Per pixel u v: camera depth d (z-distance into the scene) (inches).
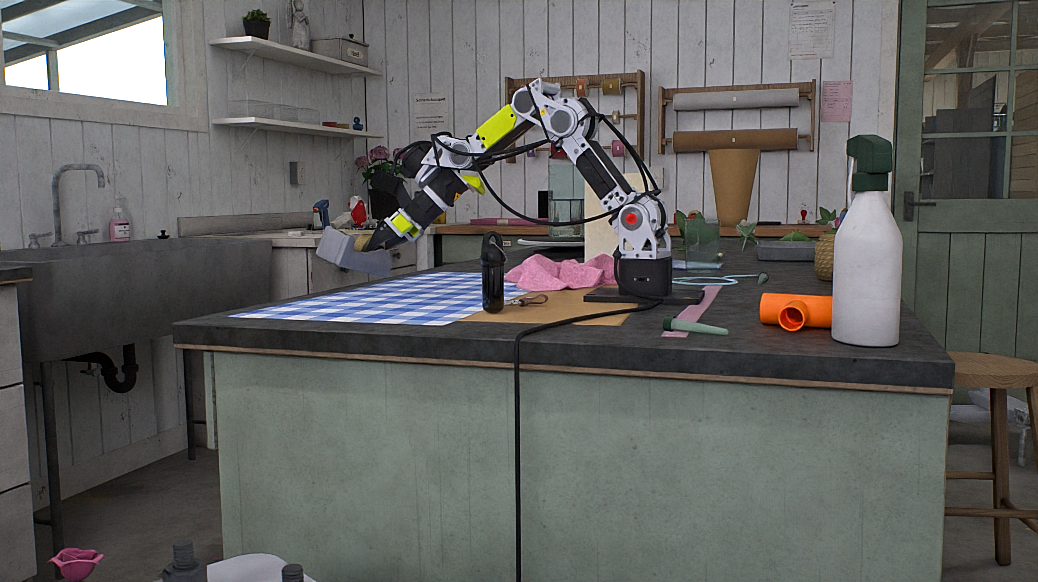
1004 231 160.71
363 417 44.40
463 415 42.57
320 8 180.57
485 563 43.05
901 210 165.93
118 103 131.25
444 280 67.35
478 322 45.86
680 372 38.14
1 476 83.59
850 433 36.82
